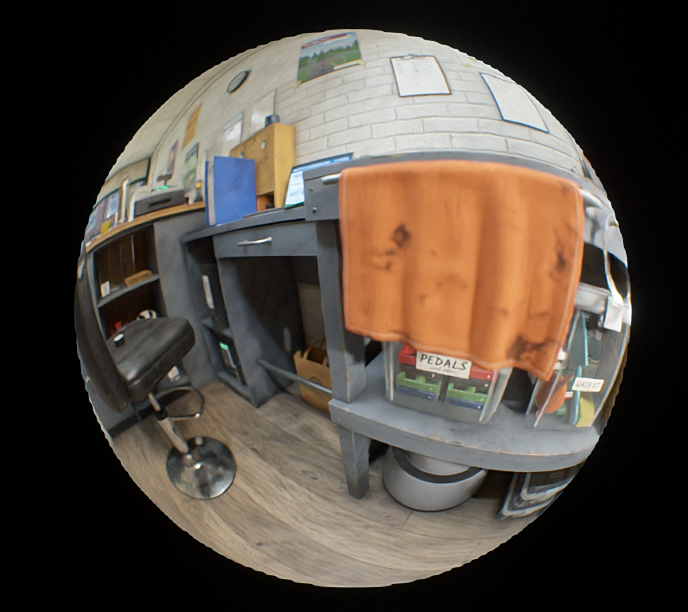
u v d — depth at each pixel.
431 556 0.369
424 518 0.565
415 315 0.275
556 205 0.153
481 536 0.382
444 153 0.242
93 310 0.243
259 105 1.052
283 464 0.848
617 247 0.120
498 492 0.572
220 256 0.864
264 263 1.123
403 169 0.230
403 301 0.285
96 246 0.551
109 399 0.275
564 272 0.168
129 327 0.615
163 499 0.427
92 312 0.237
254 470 0.798
